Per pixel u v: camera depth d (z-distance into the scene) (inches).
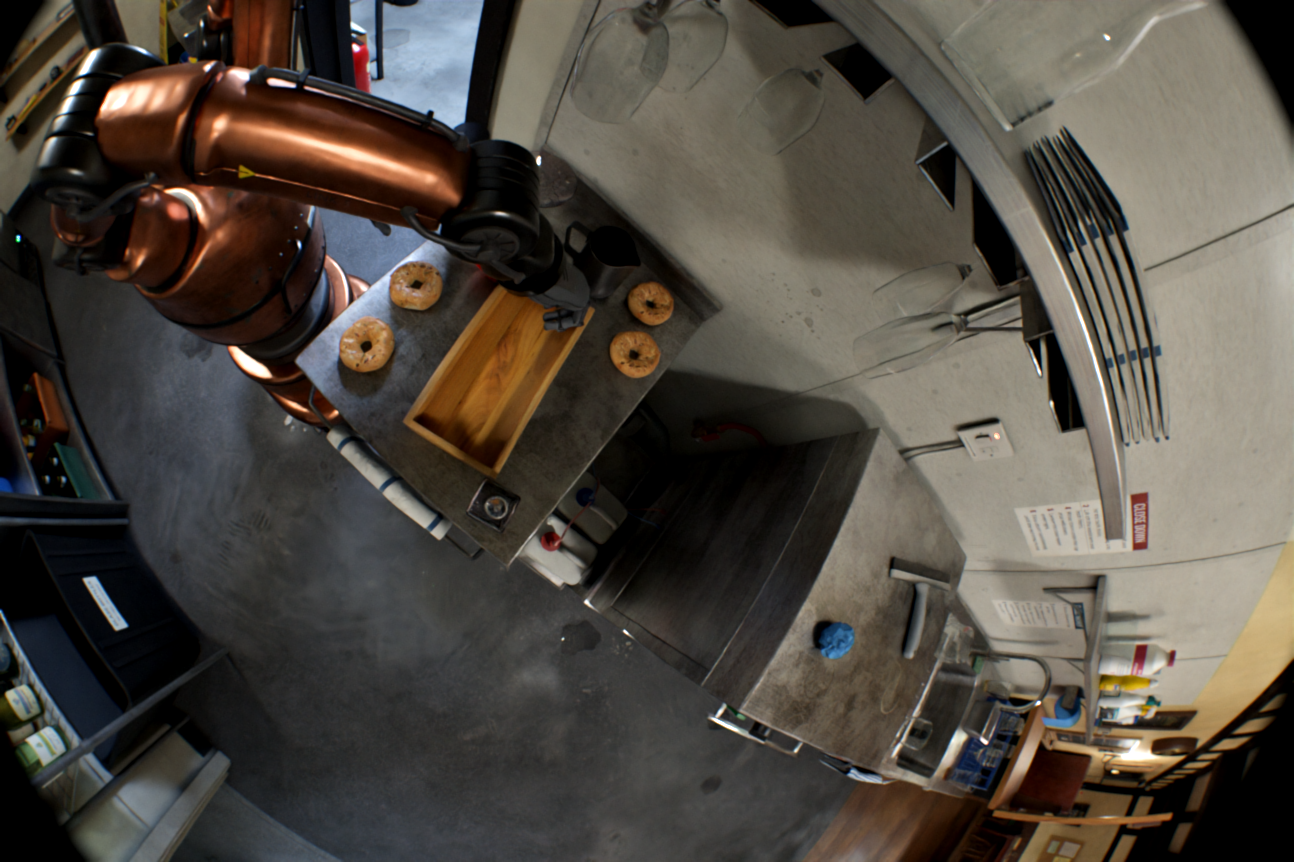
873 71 7.15
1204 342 6.82
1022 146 10.18
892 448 26.49
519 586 54.48
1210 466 8.14
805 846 60.62
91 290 29.27
